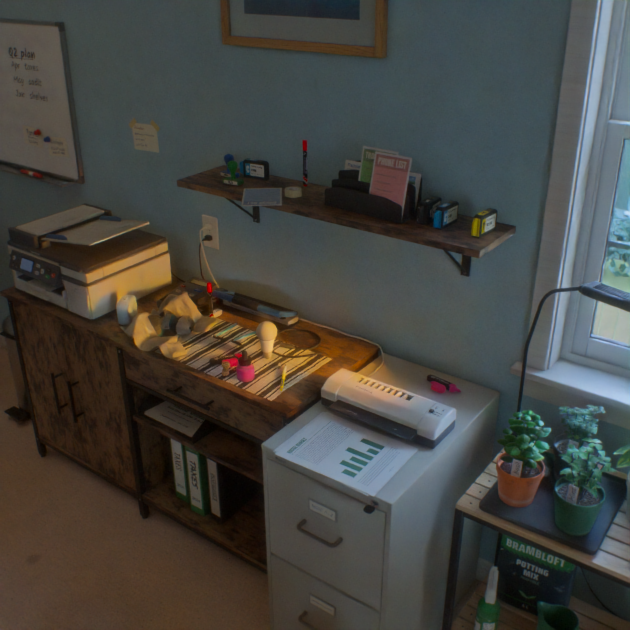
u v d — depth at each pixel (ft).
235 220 8.263
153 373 7.611
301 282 7.997
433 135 6.446
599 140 5.881
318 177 7.359
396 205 6.295
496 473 6.343
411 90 6.419
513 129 5.997
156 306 8.418
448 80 6.182
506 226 6.258
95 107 9.019
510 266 6.448
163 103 8.291
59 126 9.508
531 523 5.772
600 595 7.095
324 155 7.221
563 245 6.037
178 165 8.500
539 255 6.193
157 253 8.564
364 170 6.626
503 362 6.834
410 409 6.217
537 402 6.766
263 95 7.407
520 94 5.860
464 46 5.994
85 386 8.533
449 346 7.135
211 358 7.243
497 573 6.480
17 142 10.210
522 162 6.051
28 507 9.008
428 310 7.133
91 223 8.828
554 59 5.606
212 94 7.807
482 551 7.808
